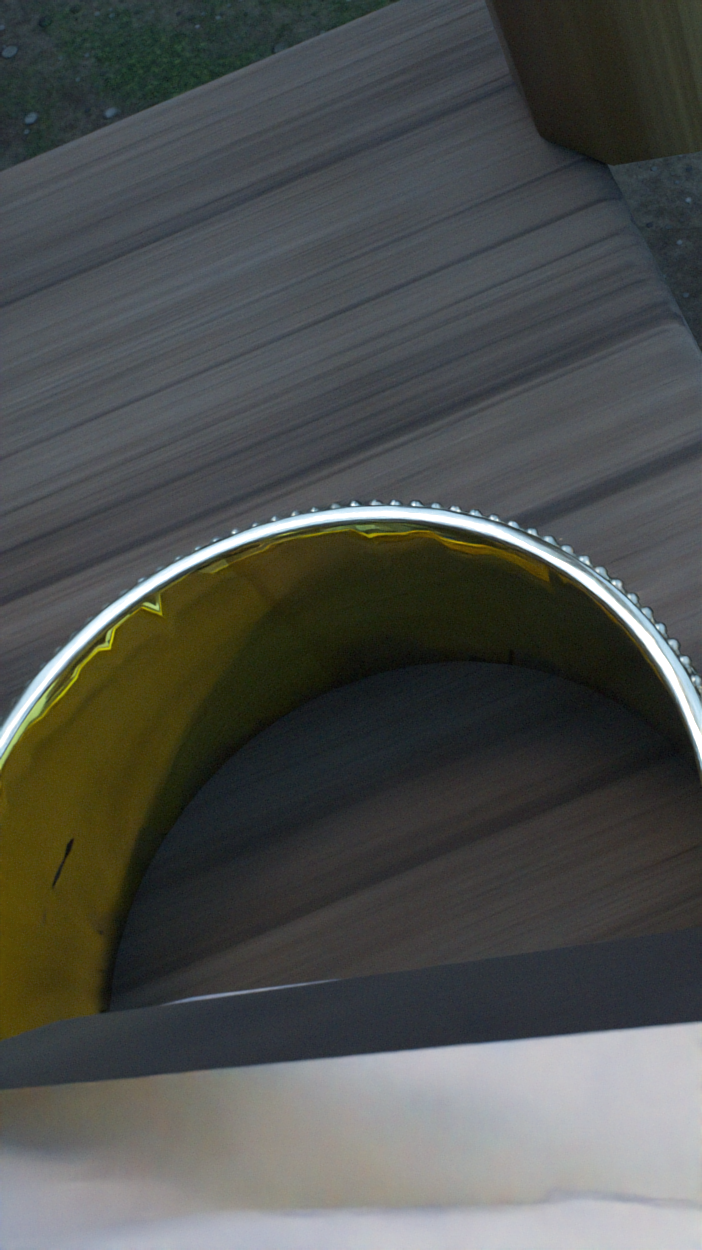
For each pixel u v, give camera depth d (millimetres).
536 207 212
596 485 192
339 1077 62
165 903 179
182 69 1863
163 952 177
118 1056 55
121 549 201
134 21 1912
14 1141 60
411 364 205
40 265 224
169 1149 58
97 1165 57
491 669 184
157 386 211
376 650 182
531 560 155
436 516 157
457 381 203
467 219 213
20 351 218
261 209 221
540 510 192
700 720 143
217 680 174
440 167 218
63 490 206
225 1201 54
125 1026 63
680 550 187
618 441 195
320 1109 60
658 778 175
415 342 206
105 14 1926
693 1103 63
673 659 146
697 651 181
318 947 174
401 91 225
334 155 223
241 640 172
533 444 197
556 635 170
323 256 215
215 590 164
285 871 178
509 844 175
